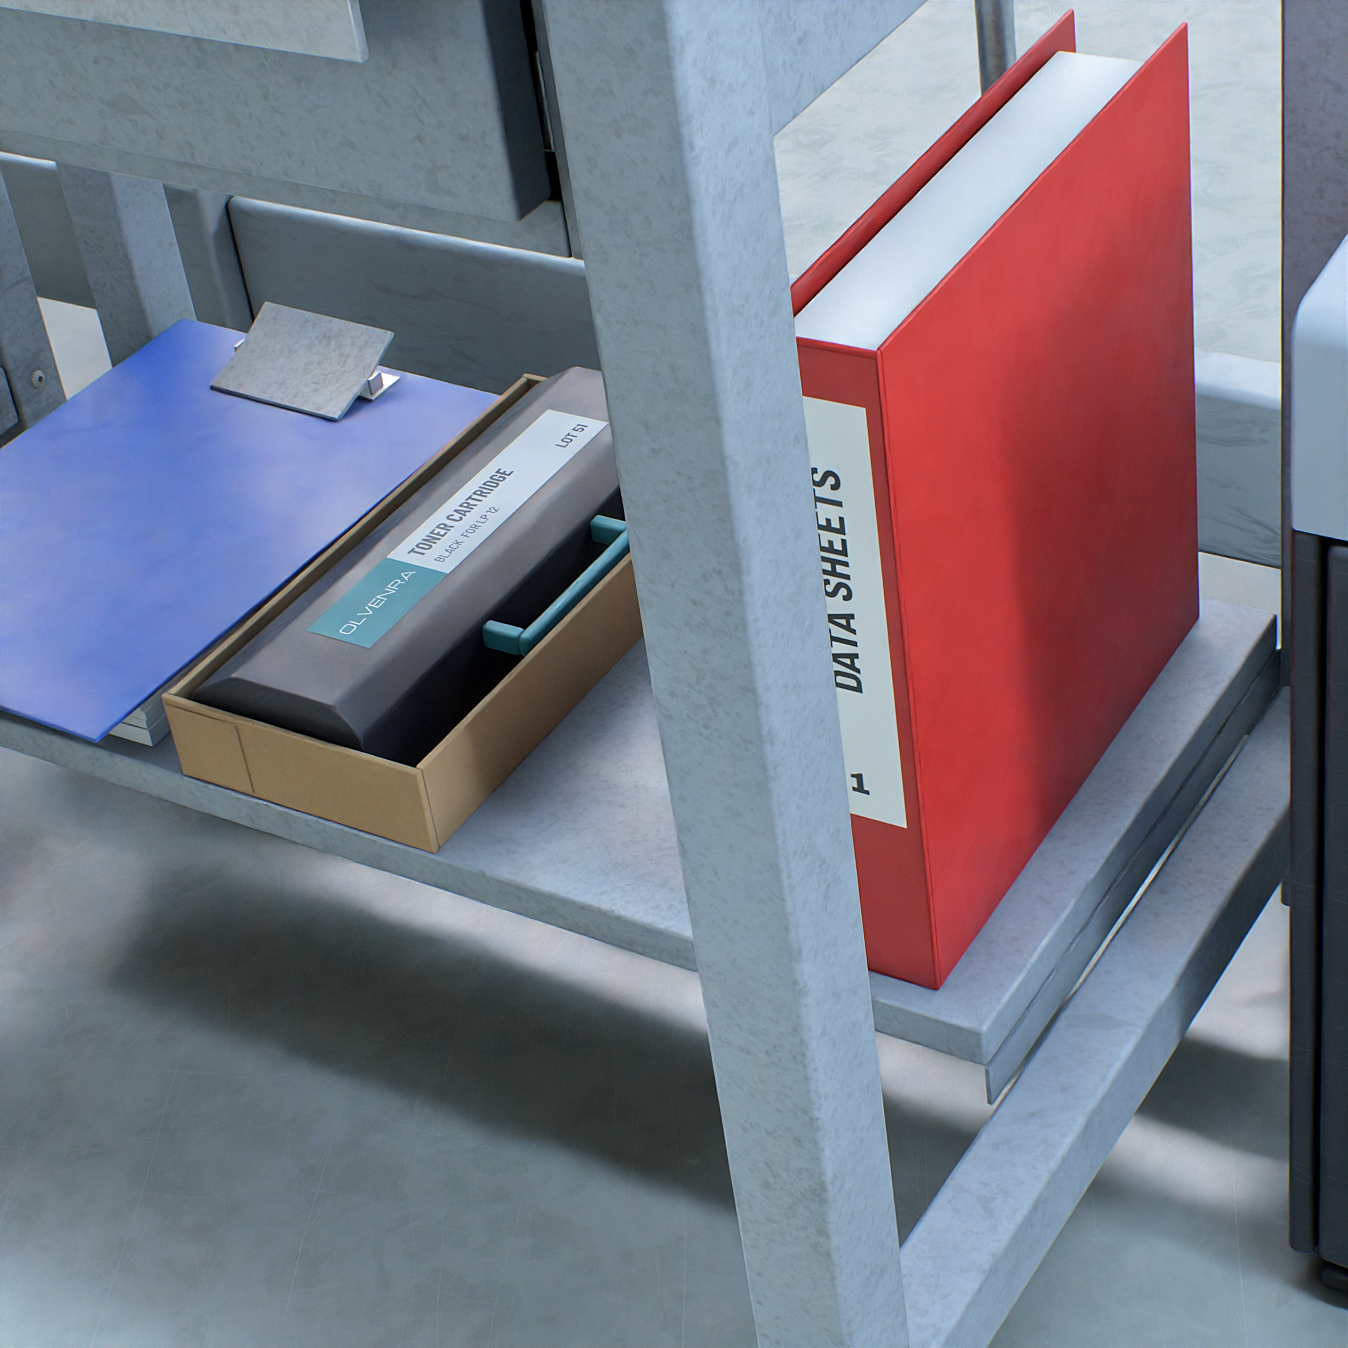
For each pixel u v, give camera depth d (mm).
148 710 1338
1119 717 1261
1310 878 1109
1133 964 1204
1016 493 1105
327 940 1528
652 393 768
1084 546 1180
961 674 1097
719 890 873
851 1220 953
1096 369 1149
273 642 1294
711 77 713
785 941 871
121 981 1522
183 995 1507
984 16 1332
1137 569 1240
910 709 1064
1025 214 1055
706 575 797
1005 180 1080
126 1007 1505
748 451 773
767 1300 988
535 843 1254
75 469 1505
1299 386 981
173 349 1597
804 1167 932
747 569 789
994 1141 1133
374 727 1258
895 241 1052
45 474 1505
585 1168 1371
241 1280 1341
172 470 1492
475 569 1322
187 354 1591
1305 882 1111
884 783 1093
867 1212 963
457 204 776
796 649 824
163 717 1348
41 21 823
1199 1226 1294
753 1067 916
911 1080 1391
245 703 1281
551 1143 1387
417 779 1233
